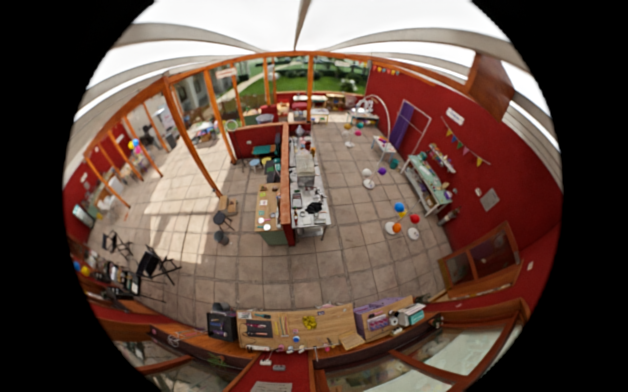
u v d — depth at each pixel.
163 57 0.460
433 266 2.485
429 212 3.125
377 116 6.022
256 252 2.689
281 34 1.039
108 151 2.758
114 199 2.166
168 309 1.488
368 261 2.670
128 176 3.801
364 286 2.357
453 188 2.741
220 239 2.729
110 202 1.973
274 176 2.932
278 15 0.489
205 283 2.124
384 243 2.908
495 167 1.423
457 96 1.928
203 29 0.366
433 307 1.490
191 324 1.478
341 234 3.031
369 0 0.232
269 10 0.390
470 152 2.058
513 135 0.796
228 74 2.133
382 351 0.968
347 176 4.075
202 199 3.356
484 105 0.333
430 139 3.332
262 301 2.111
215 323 1.191
